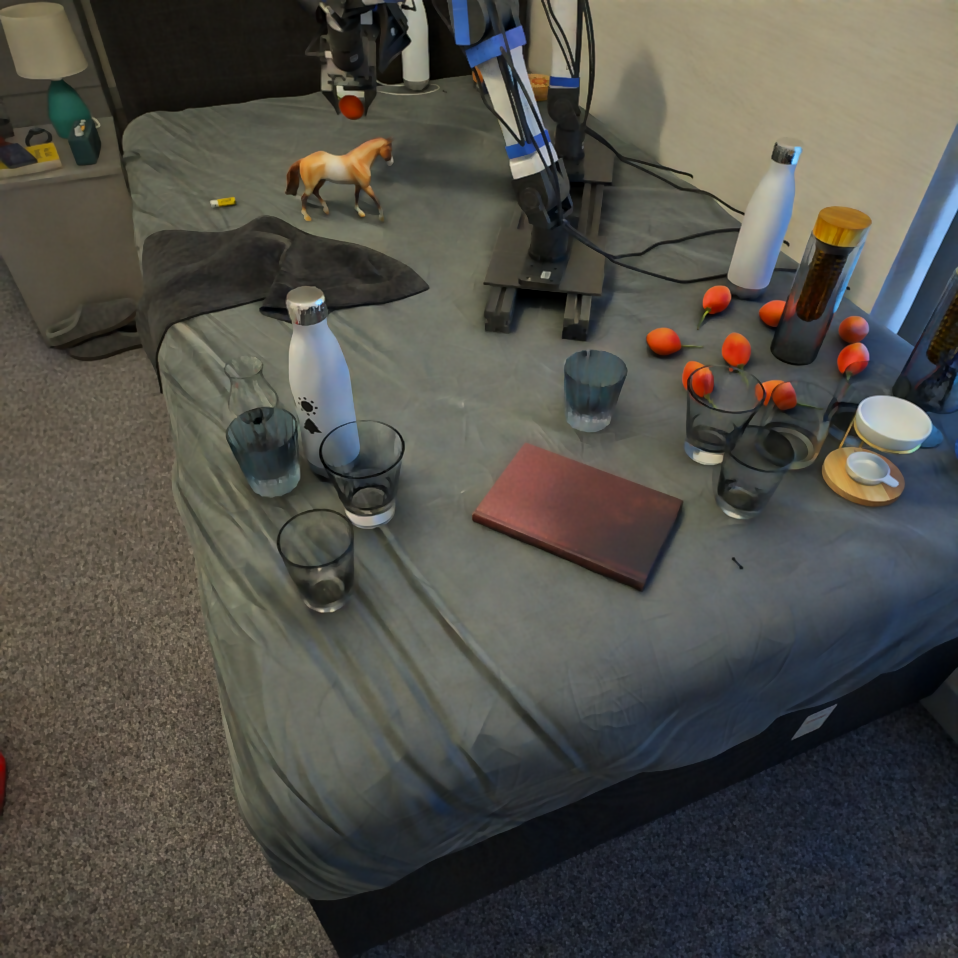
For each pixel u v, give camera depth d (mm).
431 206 1510
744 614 824
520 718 740
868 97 1220
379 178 1597
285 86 1984
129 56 1817
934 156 1142
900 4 1128
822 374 1129
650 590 841
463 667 769
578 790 856
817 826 1283
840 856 1249
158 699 1437
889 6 1145
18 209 1956
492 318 1179
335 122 1827
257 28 1870
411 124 1802
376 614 817
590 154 1590
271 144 1724
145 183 1588
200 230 1434
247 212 1484
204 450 1007
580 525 890
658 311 1247
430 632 799
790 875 1228
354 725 724
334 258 1301
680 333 1202
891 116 1191
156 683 1461
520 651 784
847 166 1294
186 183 1567
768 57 1393
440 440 1014
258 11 1846
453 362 1140
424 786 713
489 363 1139
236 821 1278
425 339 1183
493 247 1397
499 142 1739
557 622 810
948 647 1215
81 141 1940
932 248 1275
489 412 1052
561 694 756
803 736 1245
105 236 2085
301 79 1989
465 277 1318
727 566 867
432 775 715
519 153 1147
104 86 3270
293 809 681
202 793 1311
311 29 1918
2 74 2921
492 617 812
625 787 1048
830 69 1274
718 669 805
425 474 967
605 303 1255
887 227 1252
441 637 794
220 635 821
